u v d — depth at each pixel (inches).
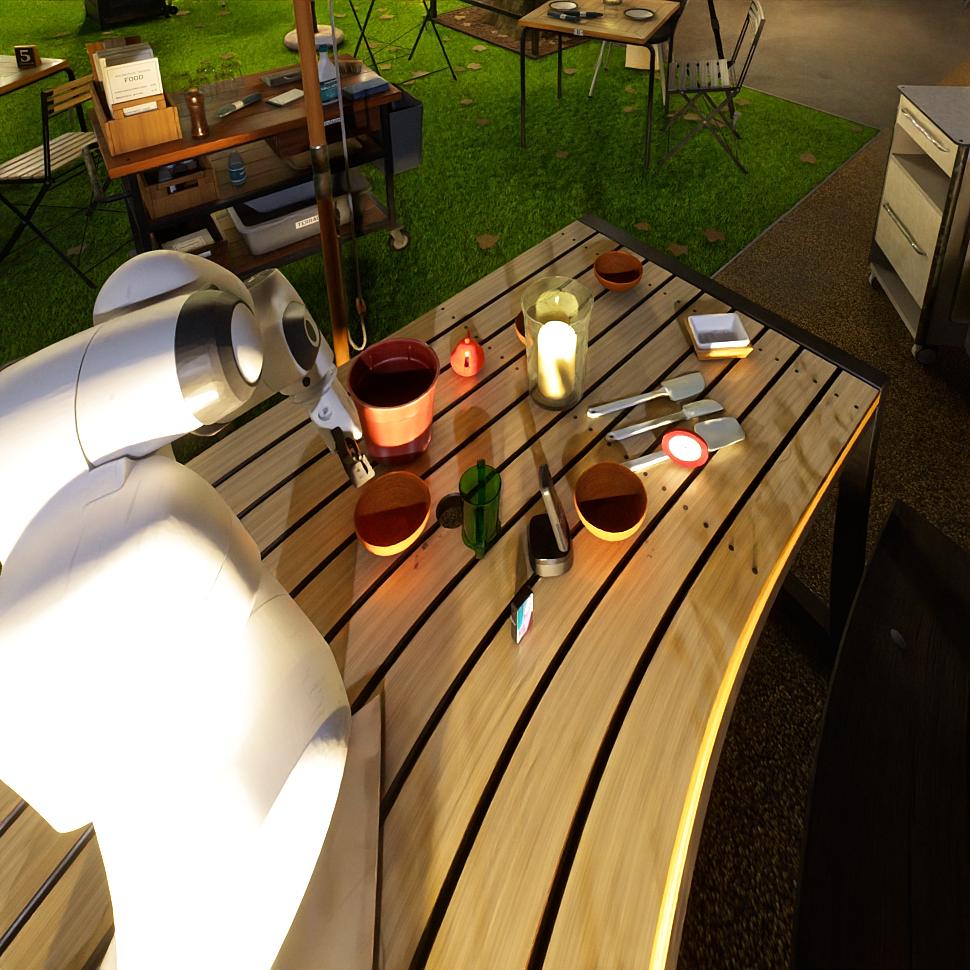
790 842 60.42
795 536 46.09
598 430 52.41
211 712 25.80
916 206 96.35
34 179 106.29
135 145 91.02
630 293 66.62
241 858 24.17
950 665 52.63
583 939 34.69
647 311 64.33
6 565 21.46
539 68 198.40
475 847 35.85
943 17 245.35
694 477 49.60
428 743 37.78
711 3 174.01
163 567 21.48
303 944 34.60
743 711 64.22
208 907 24.09
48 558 20.79
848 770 48.20
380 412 46.94
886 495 79.93
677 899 36.73
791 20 240.65
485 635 40.70
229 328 23.07
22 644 20.19
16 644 20.20
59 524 21.30
